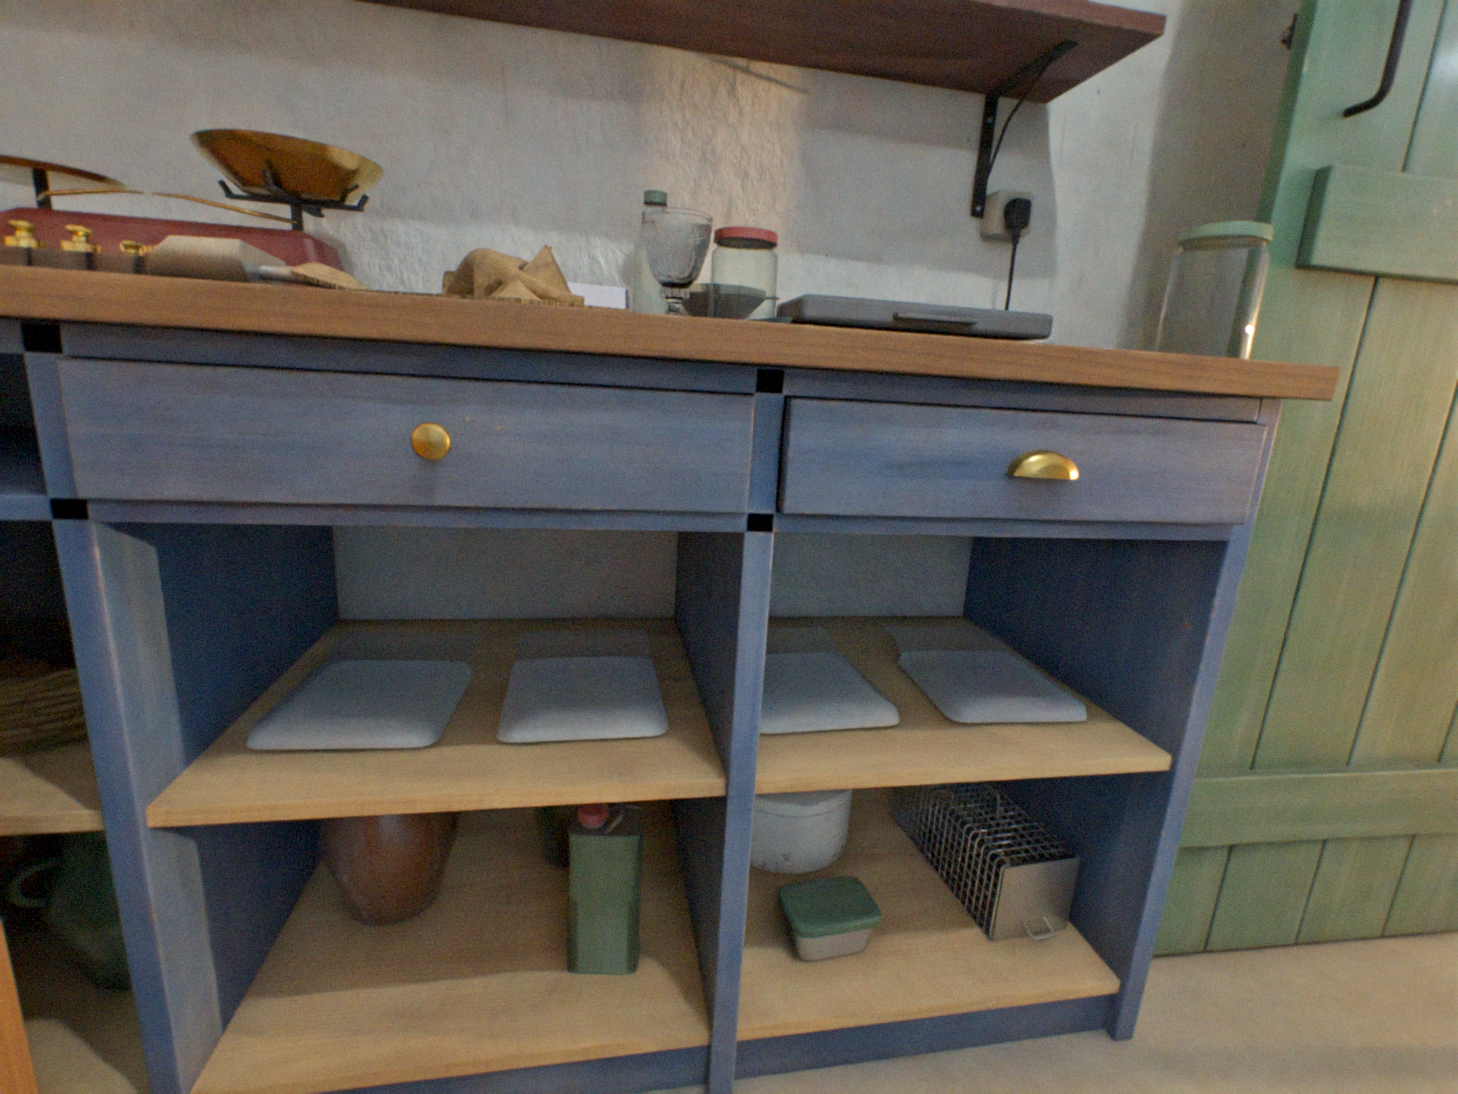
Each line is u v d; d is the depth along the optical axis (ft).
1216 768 3.294
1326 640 3.212
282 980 2.804
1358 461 3.009
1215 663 2.680
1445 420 3.026
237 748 2.454
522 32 3.258
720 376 2.079
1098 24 2.921
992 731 2.909
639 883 2.894
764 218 3.646
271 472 1.864
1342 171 2.613
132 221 2.640
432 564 3.762
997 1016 3.005
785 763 2.572
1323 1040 3.151
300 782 2.282
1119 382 2.178
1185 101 3.911
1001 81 3.510
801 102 3.547
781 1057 2.837
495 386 1.916
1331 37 2.559
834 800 3.570
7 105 2.979
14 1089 1.856
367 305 1.748
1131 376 2.181
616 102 3.397
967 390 2.232
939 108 3.675
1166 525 2.490
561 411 1.963
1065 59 3.241
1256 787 3.265
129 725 2.026
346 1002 2.726
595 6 3.021
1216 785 3.226
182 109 3.093
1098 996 3.090
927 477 2.214
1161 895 2.922
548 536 3.838
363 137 3.242
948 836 3.547
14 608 3.439
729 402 2.043
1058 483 2.305
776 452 2.166
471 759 2.475
